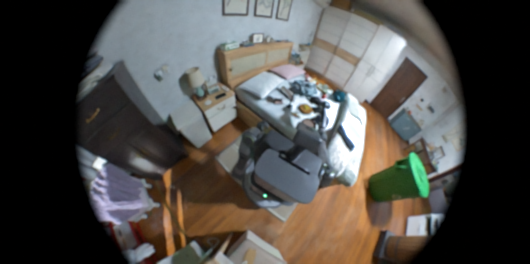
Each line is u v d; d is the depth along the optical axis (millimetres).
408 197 643
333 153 901
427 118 1503
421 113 1645
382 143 2001
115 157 381
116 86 275
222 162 1324
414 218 676
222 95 1274
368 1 1074
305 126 426
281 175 294
